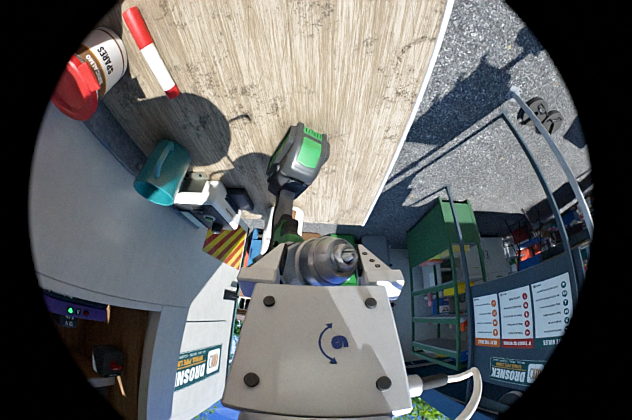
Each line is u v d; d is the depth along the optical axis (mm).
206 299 930
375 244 2897
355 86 212
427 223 2148
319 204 473
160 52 163
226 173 387
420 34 142
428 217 2132
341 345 74
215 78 206
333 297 97
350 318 86
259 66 195
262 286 104
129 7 99
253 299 96
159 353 363
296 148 250
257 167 365
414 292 2277
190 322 768
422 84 193
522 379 495
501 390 1320
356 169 350
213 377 866
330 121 263
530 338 578
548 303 536
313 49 176
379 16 136
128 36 131
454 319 1380
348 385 59
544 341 473
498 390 1347
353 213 500
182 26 141
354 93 220
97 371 233
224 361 1029
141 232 352
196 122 269
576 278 391
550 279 564
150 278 371
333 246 134
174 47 161
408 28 140
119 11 97
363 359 68
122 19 108
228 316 1158
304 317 87
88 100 123
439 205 1901
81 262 199
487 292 1061
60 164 156
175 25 138
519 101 733
